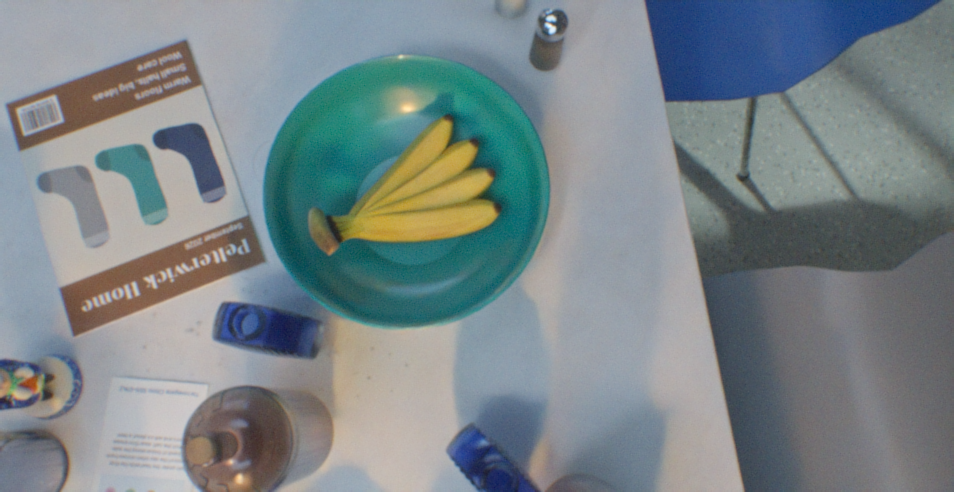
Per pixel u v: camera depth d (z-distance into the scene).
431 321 0.653
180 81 0.781
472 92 0.721
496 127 0.728
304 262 0.686
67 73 0.787
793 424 1.006
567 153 0.773
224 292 0.736
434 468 0.700
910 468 0.967
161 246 0.740
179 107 0.774
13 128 0.767
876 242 1.520
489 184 0.709
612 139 0.777
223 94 0.783
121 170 0.758
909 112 1.586
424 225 0.708
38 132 0.766
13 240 0.745
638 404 0.716
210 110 0.774
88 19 0.801
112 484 0.691
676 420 0.713
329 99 0.712
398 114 0.749
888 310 0.976
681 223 0.757
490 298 0.651
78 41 0.795
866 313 1.006
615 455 0.705
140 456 0.697
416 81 0.728
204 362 0.720
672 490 0.698
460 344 0.727
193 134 0.767
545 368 0.723
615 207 0.760
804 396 1.014
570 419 0.712
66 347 0.722
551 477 0.700
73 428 0.705
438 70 0.713
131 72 0.782
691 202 1.535
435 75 0.719
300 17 0.805
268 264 0.743
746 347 1.027
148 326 0.727
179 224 0.746
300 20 0.804
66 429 0.704
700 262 1.506
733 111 1.582
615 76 0.793
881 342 0.991
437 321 0.649
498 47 0.799
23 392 0.631
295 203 0.708
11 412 0.707
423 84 0.731
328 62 0.793
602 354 0.726
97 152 0.762
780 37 1.130
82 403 0.710
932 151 1.567
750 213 1.531
